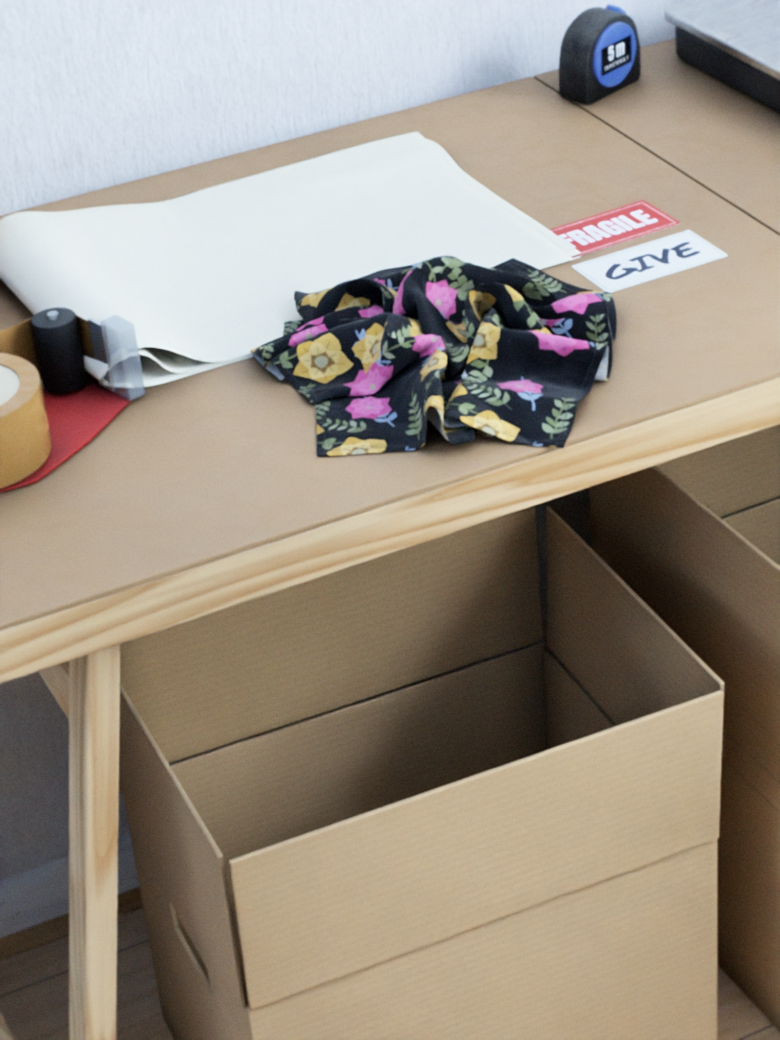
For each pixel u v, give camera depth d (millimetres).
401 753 2042
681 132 1833
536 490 1455
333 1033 1746
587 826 1743
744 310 1575
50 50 1788
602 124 1858
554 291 1617
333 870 1655
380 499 1406
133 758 1824
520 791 1694
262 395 1526
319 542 1398
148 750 1754
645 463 1486
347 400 1509
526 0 1956
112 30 1803
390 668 1995
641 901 1818
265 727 1969
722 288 1604
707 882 1840
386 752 2034
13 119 1801
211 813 1984
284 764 1992
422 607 1979
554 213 1726
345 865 1657
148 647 1881
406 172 1795
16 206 1836
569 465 1458
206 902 1709
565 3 1975
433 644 2003
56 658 1352
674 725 1727
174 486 1437
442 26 1932
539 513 2232
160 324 1599
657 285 1616
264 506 1410
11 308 1661
